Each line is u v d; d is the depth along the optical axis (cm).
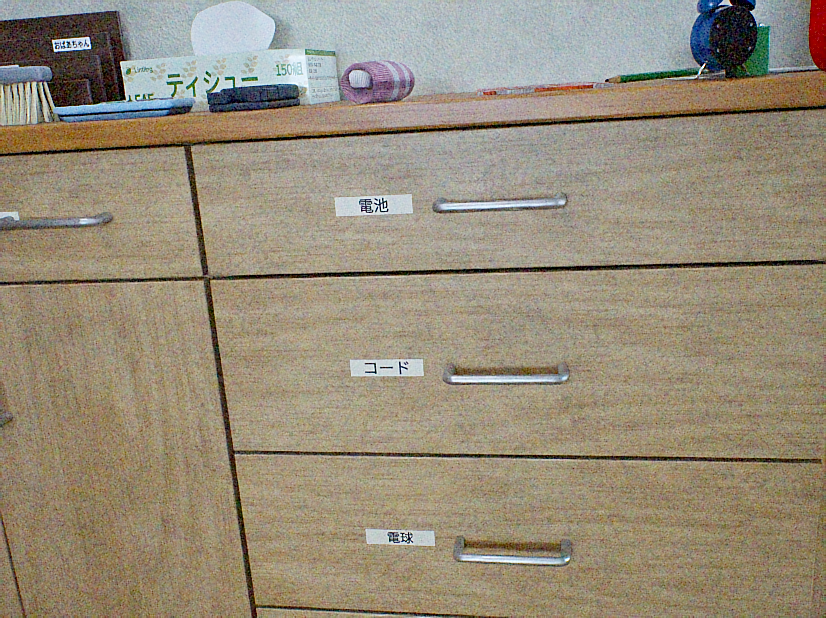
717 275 72.0
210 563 90.4
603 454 78.7
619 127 69.8
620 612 83.5
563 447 79.2
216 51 95.8
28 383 87.5
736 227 70.5
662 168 70.1
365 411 81.7
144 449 87.5
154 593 92.9
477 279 75.8
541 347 76.6
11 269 83.8
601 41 94.4
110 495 90.0
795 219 69.5
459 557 80.5
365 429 82.3
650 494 79.1
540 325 76.0
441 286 76.6
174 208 78.8
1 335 86.3
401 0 96.8
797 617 80.3
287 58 88.3
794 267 70.7
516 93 73.3
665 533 80.1
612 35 94.0
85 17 101.3
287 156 75.4
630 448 78.1
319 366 81.1
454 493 82.7
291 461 84.8
